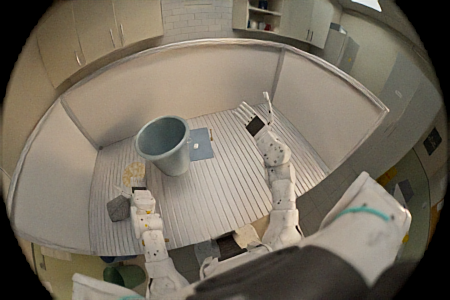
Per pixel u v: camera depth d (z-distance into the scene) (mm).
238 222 585
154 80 695
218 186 704
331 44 1083
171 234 531
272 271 65
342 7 728
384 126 905
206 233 548
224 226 572
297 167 781
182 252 1034
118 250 423
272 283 52
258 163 799
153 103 815
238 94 1043
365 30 667
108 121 729
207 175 744
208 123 1016
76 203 427
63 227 247
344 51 960
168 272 243
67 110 445
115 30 491
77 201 442
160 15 577
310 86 733
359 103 436
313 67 641
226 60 772
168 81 743
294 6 709
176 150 519
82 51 430
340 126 609
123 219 523
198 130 963
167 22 811
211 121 1032
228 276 81
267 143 411
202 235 550
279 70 940
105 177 686
